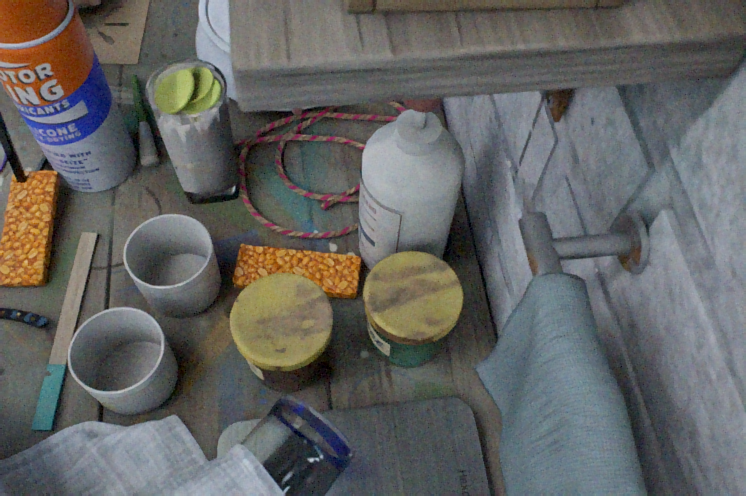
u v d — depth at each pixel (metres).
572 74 0.260
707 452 0.322
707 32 0.253
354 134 0.783
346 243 0.713
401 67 0.245
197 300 0.642
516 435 0.379
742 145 0.275
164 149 0.762
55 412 0.613
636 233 0.361
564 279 0.346
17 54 0.559
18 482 0.578
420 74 0.249
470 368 0.652
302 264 0.682
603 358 0.331
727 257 0.292
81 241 0.697
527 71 0.255
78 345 0.585
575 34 0.249
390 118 0.785
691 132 0.310
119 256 0.695
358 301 0.681
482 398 0.638
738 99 0.275
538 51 0.247
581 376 0.322
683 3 0.260
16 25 0.542
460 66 0.249
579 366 0.324
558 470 0.327
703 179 0.304
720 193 0.292
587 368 0.324
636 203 0.378
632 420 0.397
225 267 0.694
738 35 0.254
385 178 0.563
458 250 0.714
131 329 0.625
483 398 0.638
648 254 0.359
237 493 0.498
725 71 0.270
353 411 0.609
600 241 0.365
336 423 0.603
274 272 0.676
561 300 0.339
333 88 0.250
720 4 0.261
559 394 0.329
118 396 0.563
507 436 0.412
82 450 0.588
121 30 0.845
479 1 0.249
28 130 0.767
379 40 0.244
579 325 0.334
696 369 0.324
